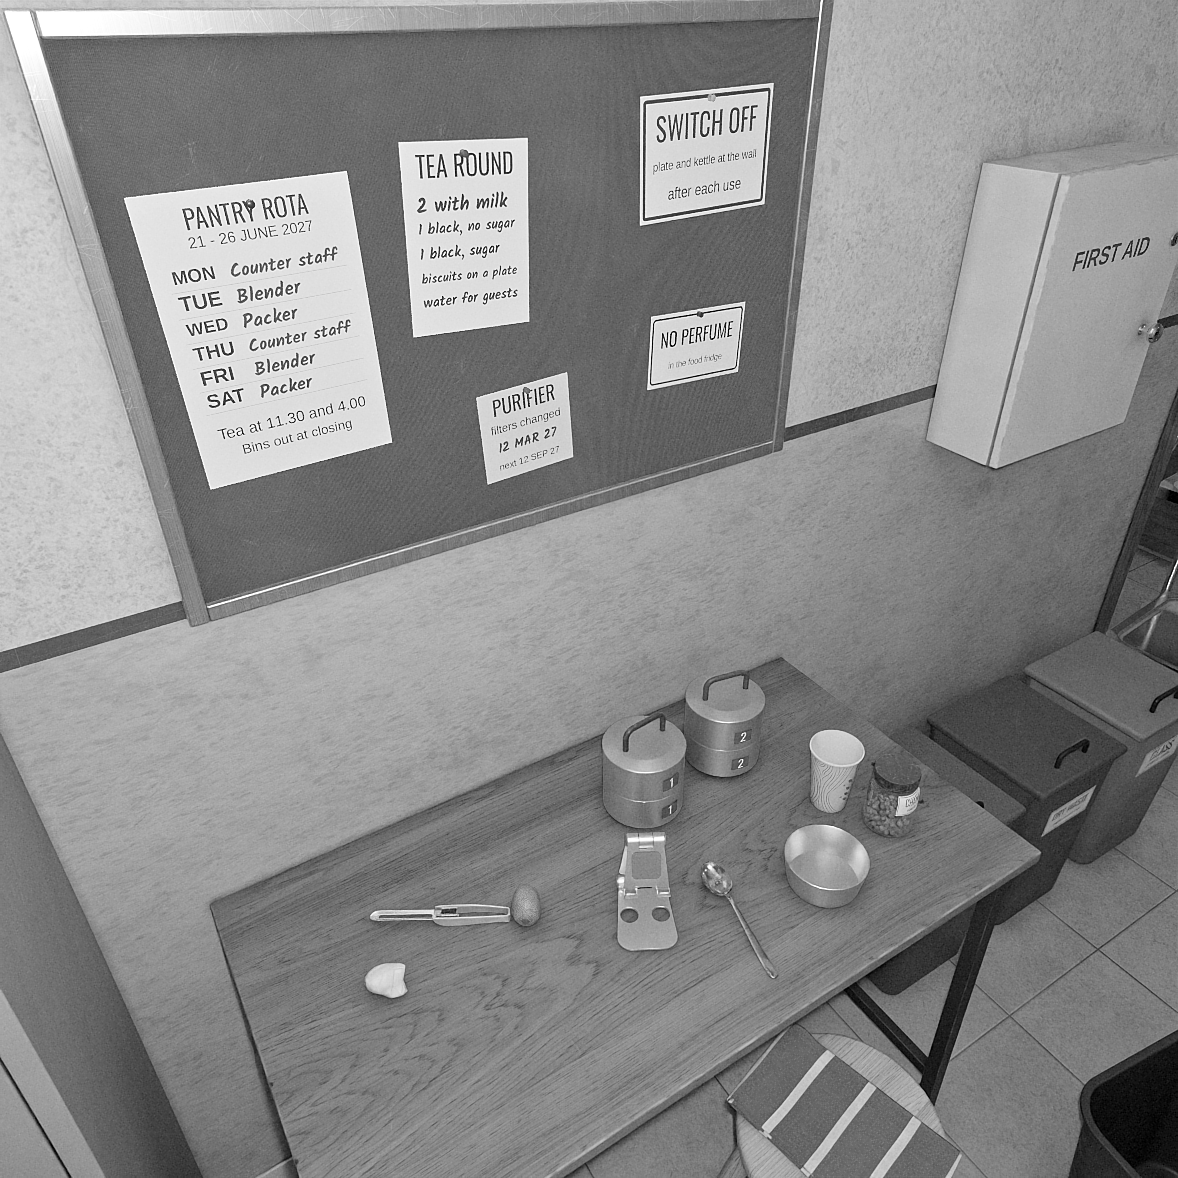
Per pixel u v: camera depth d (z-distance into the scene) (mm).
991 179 1444
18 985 717
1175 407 2130
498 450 1195
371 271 1006
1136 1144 1656
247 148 892
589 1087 1080
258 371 990
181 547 1026
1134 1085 1522
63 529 976
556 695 1488
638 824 1394
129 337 912
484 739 1447
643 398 1285
